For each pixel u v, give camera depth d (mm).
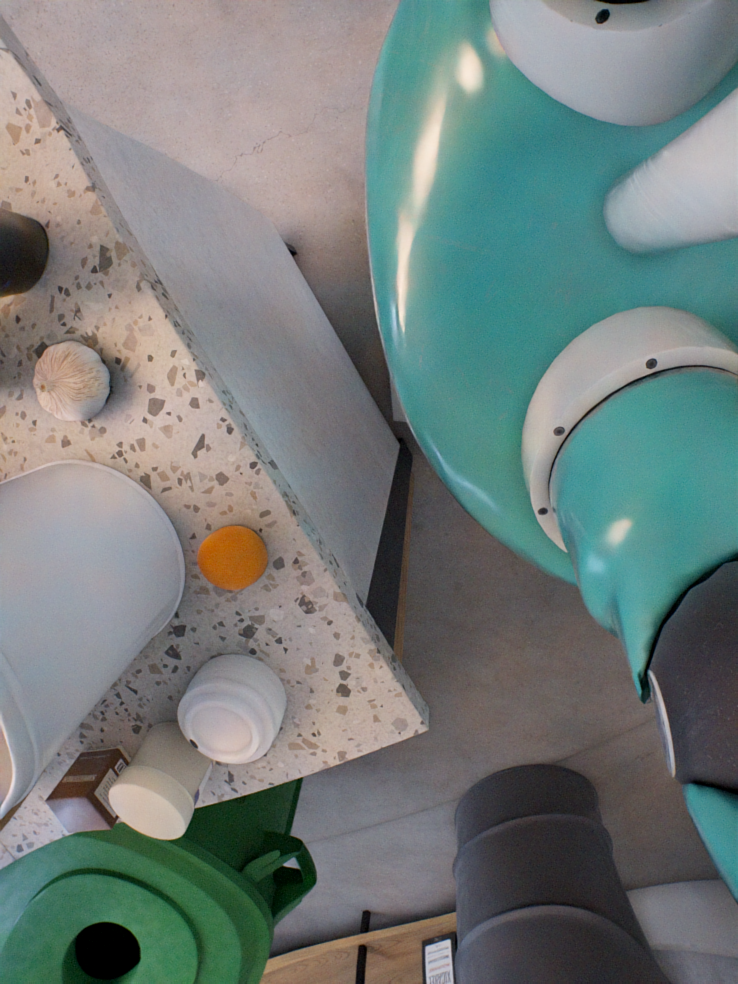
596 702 1450
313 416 674
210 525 432
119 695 490
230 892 833
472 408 331
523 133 284
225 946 843
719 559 206
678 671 176
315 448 615
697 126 174
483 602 1405
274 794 1144
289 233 1214
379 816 1643
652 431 236
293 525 424
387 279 325
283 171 1179
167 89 1143
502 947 1019
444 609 1422
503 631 1421
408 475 1115
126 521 389
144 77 1137
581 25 221
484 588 1394
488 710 1491
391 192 309
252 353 577
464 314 316
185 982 856
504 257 305
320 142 1154
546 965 969
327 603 439
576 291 304
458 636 1439
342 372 1006
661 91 245
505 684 1463
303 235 1212
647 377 261
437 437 345
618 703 1444
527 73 269
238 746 433
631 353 266
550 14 225
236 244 748
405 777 1586
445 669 1470
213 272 592
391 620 561
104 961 1052
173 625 461
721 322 297
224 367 485
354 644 446
